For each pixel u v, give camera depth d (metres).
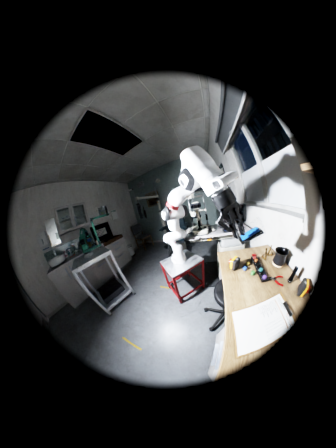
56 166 0.566
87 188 1.710
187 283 1.253
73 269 0.603
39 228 0.614
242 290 0.293
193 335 0.467
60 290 0.584
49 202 0.811
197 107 0.436
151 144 1.319
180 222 2.143
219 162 1.351
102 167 1.501
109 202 2.411
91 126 0.390
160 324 0.675
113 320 0.708
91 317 0.666
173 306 0.907
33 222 0.475
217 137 0.764
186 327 0.582
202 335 0.437
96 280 1.287
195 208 0.943
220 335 0.261
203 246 2.243
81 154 0.773
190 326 0.582
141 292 1.251
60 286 0.614
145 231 3.554
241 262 0.478
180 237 0.909
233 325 0.157
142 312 0.869
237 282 0.355
